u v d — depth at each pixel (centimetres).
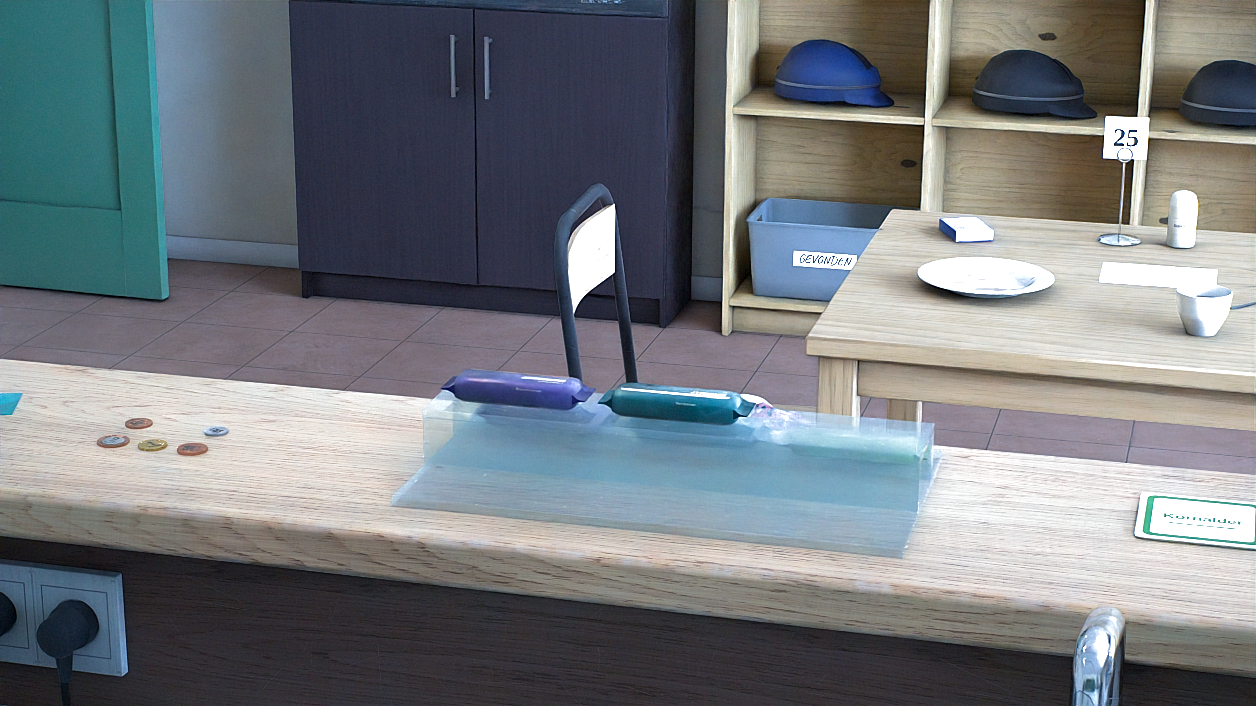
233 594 180.5
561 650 174.5
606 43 581.4
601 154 590.2
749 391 552.7
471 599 175.2
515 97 591.7
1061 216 594.3
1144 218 589.0
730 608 163.2
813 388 555.1
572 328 367.2
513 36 587.2
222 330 597.5
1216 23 570.7
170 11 642.6
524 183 597.8
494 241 604.6
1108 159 587.0
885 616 160.3
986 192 597.5
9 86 617.4
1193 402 329.7
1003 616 158.1
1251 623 154.2
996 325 344.0
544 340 590.7
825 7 594.5
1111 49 579.0
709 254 622.4
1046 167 591.7
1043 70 563.9
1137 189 557.7
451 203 604.7
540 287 605.0
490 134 596.4
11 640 185.9
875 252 383.2
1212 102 553.1
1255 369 324.5
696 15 604.4
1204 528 169.5
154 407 194.7
